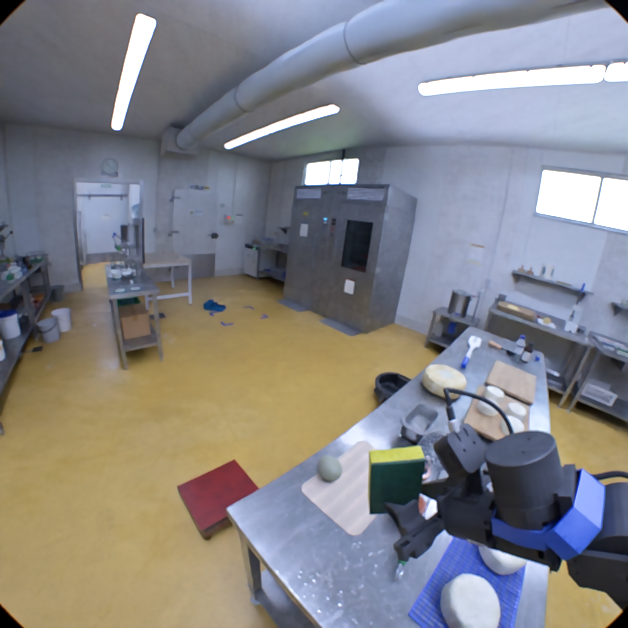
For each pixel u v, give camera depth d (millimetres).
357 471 620
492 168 2931
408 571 368
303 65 1465
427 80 1861
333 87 2320
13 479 892
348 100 2588
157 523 988
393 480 281
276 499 518
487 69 1458
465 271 3547
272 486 551
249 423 1864
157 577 750
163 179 4652
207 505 1053
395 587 339
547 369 2697
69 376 1861
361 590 336
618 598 77
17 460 997
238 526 439
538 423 819
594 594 655
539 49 1072
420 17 858
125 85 1979
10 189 2701
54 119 2591
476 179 3136
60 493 940
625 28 687
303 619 590
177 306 4017
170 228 5150
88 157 3449
